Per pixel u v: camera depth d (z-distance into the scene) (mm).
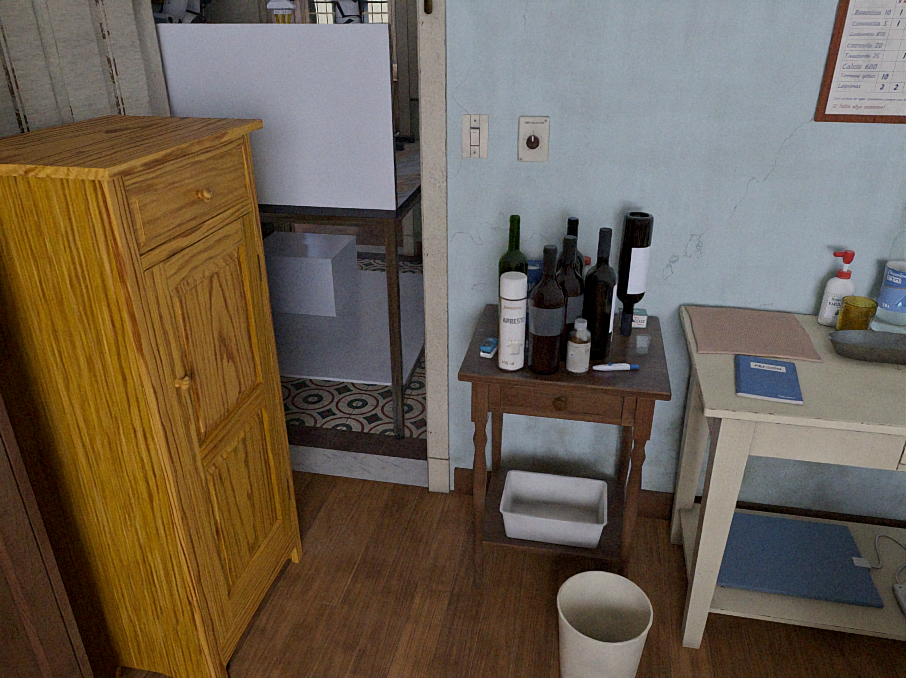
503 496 1934
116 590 1560
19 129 1567
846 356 1630
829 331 1766
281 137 2220
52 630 1298
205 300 1449
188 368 1414
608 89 1746
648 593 1963
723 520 1601
